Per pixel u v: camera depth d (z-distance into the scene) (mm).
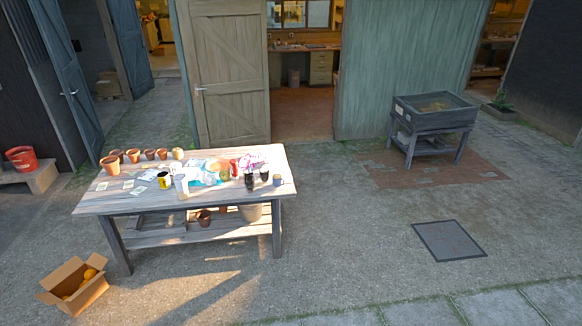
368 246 2907
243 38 3673
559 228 3095
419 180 3830
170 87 7082
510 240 2961
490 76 7665
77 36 6233
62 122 3834
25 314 2345
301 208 3386
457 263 2730
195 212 2968
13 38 3178
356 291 2496
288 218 3249
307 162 4214
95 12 6064
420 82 4441
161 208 2229
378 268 2689
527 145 4597
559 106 4676
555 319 2283
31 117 3612
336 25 6871
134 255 2833
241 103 4067
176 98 6444
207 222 2745
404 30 4024
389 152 4436
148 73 6796
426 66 4311
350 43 3994
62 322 2289
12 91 3437
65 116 3908
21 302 2432
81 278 2508
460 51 4284
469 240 2962
